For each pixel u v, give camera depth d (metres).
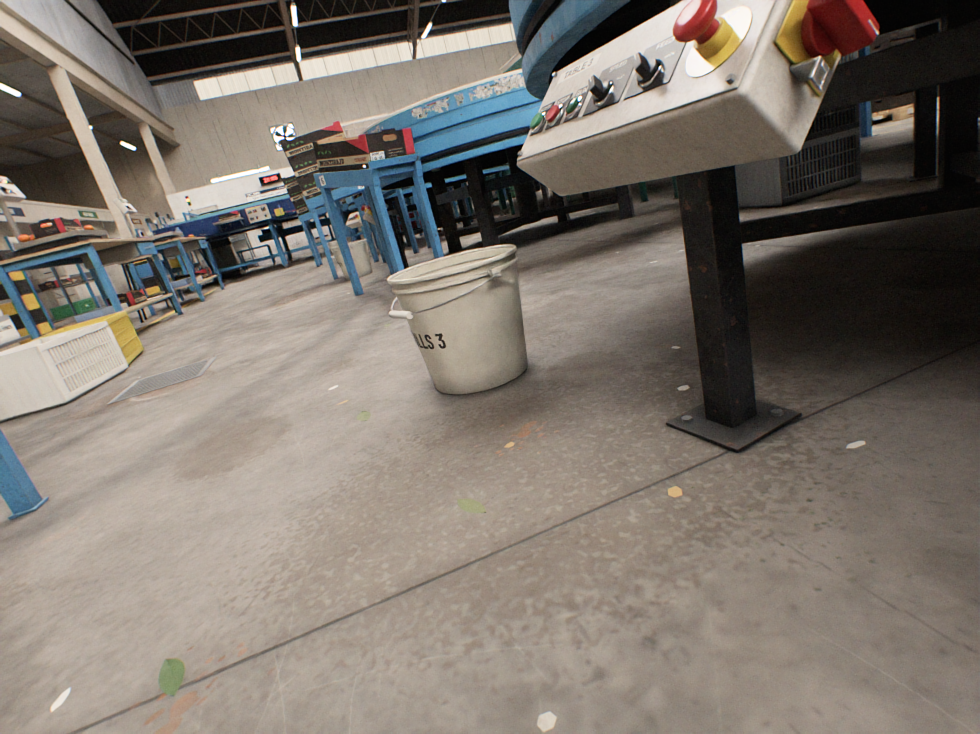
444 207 4.075
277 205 8.479
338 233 3.007
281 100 21.099
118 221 11.573
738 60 0.421
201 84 20.175
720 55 0.441
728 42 0.438
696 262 0.684
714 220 0.641
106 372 2.421
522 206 3.763
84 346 2.323
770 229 1.320
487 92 2.647
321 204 4.329
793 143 0.444
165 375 2.198
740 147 0.475
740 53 0.423
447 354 1.093
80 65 12.261
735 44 0.430
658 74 0.508
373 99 22.147
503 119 2.686
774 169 2.399
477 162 3.117
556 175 0.711
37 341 2.470
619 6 0.685
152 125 17.336
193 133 20.426
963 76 0.726
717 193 0.635
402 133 2.686
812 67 0.413
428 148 2.853
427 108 2.761
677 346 1.086
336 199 4.356
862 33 0.403
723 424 0.744
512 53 23.467
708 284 0.679
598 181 0.673
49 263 4.004
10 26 9.253
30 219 11.785
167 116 20.031
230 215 8.045
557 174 0.707
